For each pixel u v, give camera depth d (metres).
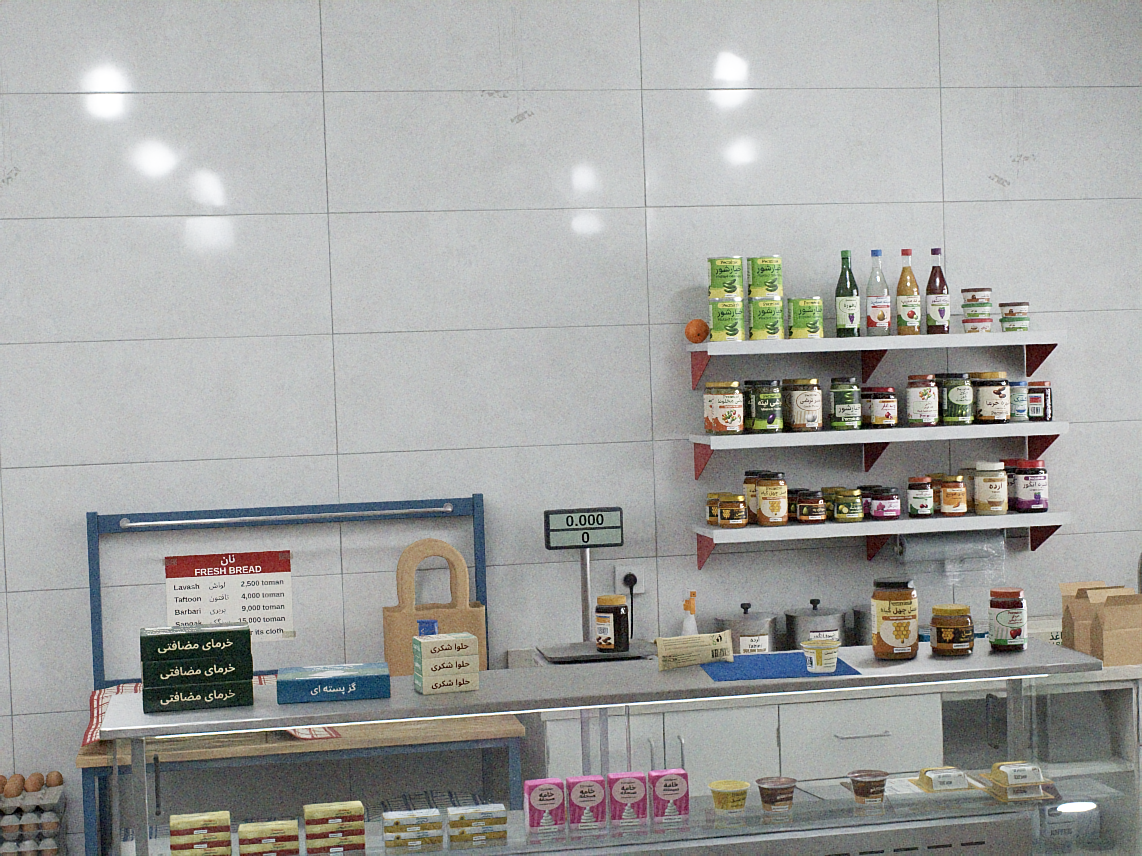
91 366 5.002
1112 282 5.551
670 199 5.288
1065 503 5.546
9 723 4.992
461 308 5.186
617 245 5.265
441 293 5.174
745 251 5.335
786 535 5.131
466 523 5.208
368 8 5.111
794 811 3.610
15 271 4.958
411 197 5.150
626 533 5.295
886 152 5.405
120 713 3.198
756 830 3.593
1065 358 5.531
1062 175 5.510
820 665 3.344
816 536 5.148
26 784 4.884
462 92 5.168
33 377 4.975
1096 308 5.544
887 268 5.417
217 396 5.067
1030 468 5.359
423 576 5.190
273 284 5.087
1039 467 5.287
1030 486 5.281
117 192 5.001
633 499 5.296
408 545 5.179
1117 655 5.035
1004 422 5.259
